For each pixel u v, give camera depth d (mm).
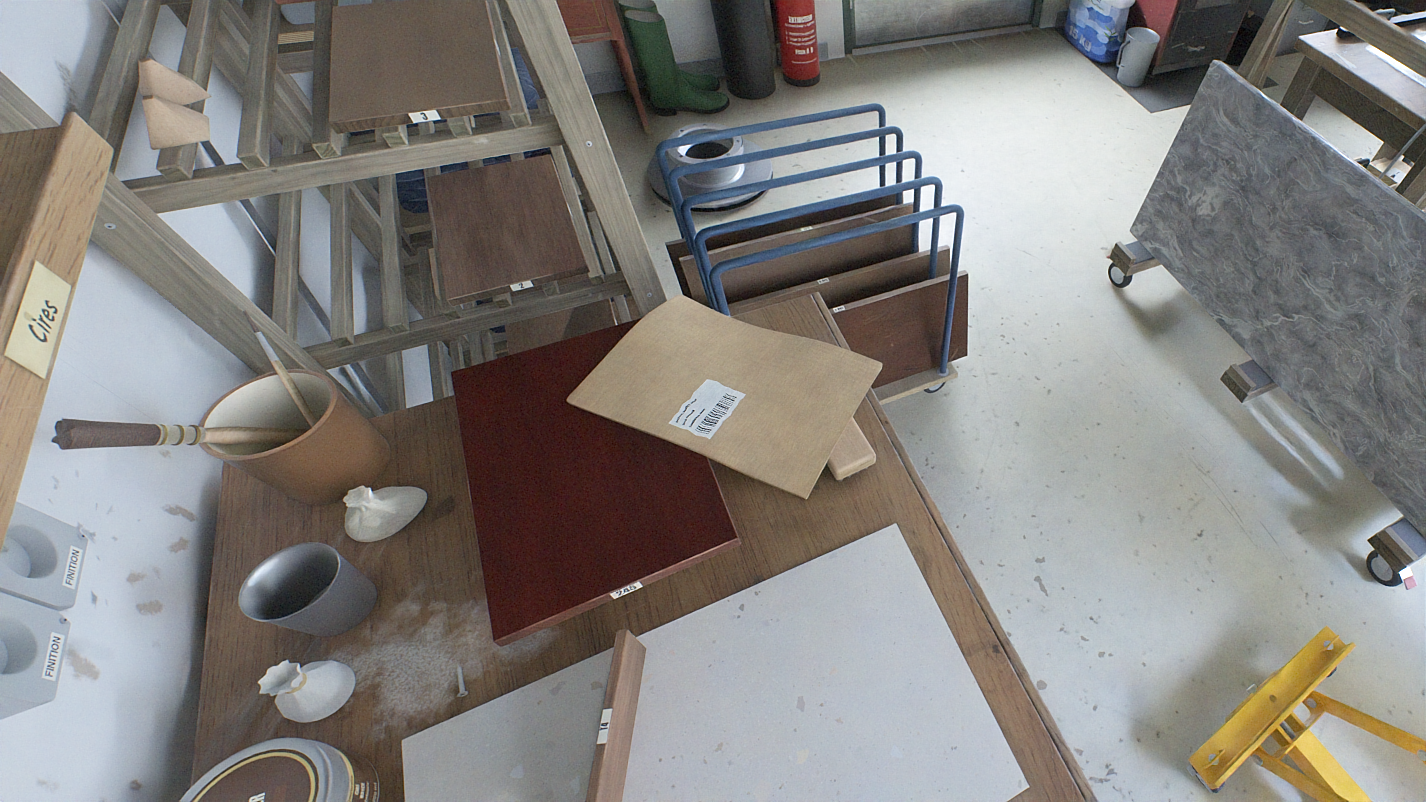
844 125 2721
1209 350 2181
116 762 516
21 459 321
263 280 944
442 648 625
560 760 579
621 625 655
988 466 1815
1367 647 1627
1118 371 2079
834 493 768
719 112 2676
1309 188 1664
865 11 2972
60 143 416
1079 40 3306
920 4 3073
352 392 1072
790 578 699
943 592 712
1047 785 613
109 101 706
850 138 1482
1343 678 1574
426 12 857
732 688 629
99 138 447
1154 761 1419
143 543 608
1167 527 1765
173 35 950
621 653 581
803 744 608
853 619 681
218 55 984
